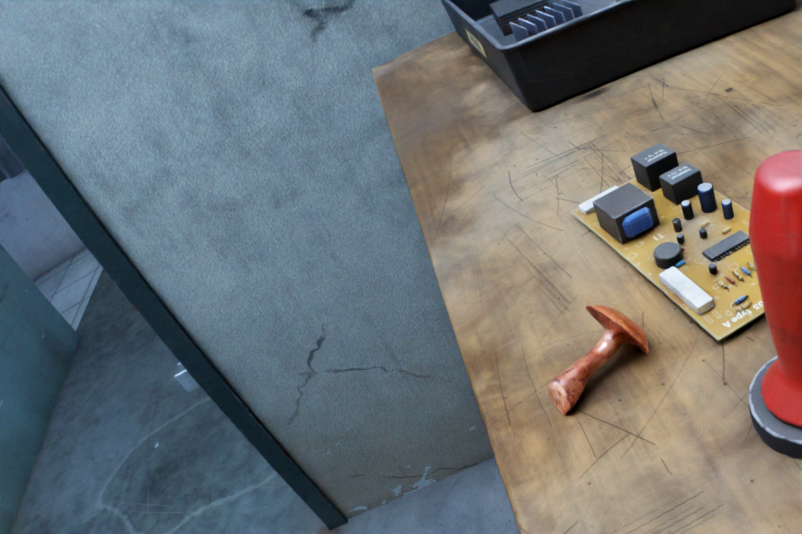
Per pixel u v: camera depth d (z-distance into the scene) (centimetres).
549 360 37.4
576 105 59.0
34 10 79.6
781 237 21.5
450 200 54.4
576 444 32.6
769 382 28.1
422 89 76.8
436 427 141.6
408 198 110.5
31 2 78.9
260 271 112.3
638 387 33.7
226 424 195.7
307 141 101.1
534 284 42.6
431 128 66.9
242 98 94.8
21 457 219.6
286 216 107.6
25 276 261.9
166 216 102.6
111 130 92.5
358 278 117.3
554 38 56.2
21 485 213.8
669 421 31.5
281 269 113.0
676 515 27.9
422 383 133.9
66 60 84.8
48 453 225.4
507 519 137.3
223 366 121.6
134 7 83.2
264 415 130.3
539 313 40.5
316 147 102.0
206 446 191.8
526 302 41.6
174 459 193.2
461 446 146.4
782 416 27.2
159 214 102.1
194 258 108.0
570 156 52.6
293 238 110.2
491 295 43.4
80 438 223.5
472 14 87.6
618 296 39.0
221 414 200.3
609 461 31.2
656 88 56.2
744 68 53.6
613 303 38.7
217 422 198.1
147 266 106.8
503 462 33.5
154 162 97.1
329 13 90.4
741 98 50.2
